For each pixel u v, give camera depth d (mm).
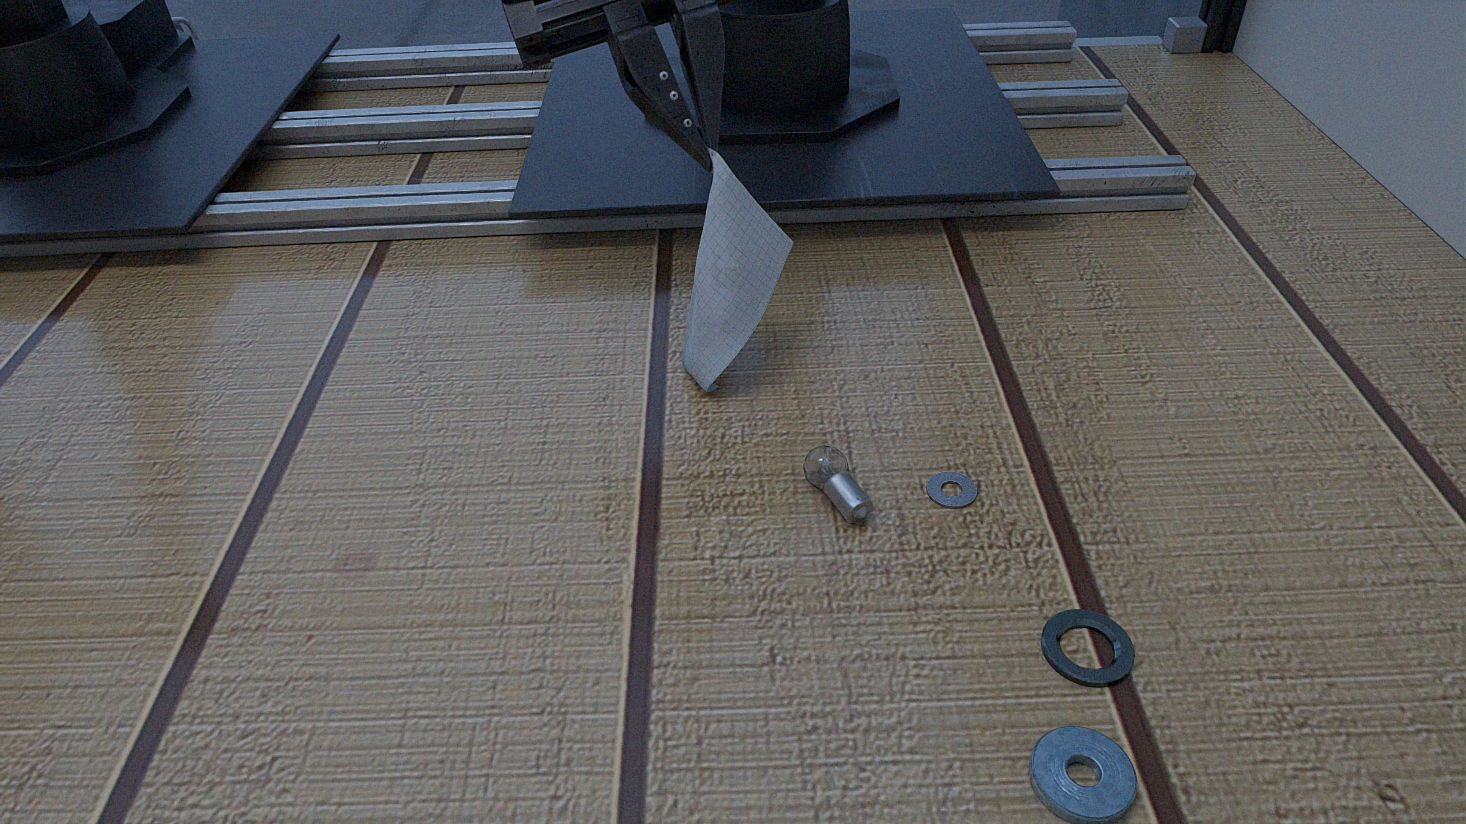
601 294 651
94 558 484
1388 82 721
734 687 417
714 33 494
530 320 631
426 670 428
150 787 389
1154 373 570
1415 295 622
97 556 485
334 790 386
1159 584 452
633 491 509
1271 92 868
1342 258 658
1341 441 521
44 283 685
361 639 442
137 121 785
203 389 586
